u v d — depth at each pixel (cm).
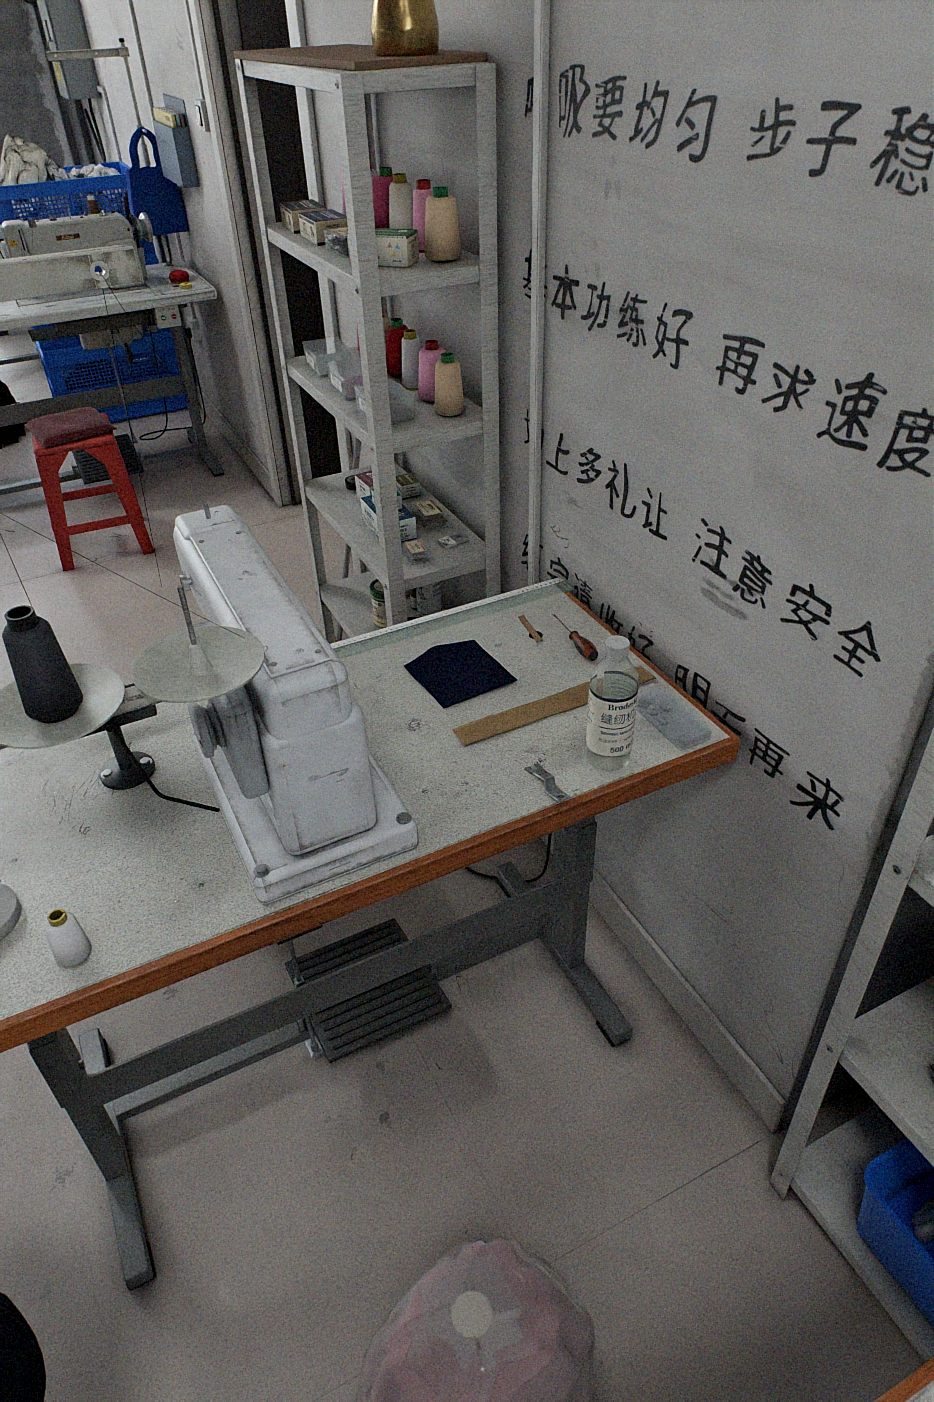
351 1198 162.1
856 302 100.5
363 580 251.2
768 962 155.2
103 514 377.8
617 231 133.3
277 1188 163.8
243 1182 164.8
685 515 139.0
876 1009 136.7
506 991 194.4
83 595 327.3
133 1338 146.1
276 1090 178.3
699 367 126.3
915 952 150.8
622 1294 149.1
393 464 175.8
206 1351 144.4
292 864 115.7
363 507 209.7
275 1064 182.7
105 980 108.7
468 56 147.9
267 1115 174.4
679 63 113.1
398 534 184.8
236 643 100.6
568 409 159.6
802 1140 147.9
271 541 355.4
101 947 112.5
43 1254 156.2
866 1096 174.1
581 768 135.6
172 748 141.7
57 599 325.6
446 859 123.5
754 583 129.2
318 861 116.5
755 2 100.6
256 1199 162.4
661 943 188.9
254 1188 163.9
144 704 95.5
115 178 402.5
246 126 184.1
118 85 422.5
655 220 125.4
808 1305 147.2
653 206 124.9
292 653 104.7
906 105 88.7
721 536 132.6
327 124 217.3
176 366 457.3
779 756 135.7
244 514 374.3
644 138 122.3
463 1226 157.9
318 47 174.9
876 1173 142.2
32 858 124.4
